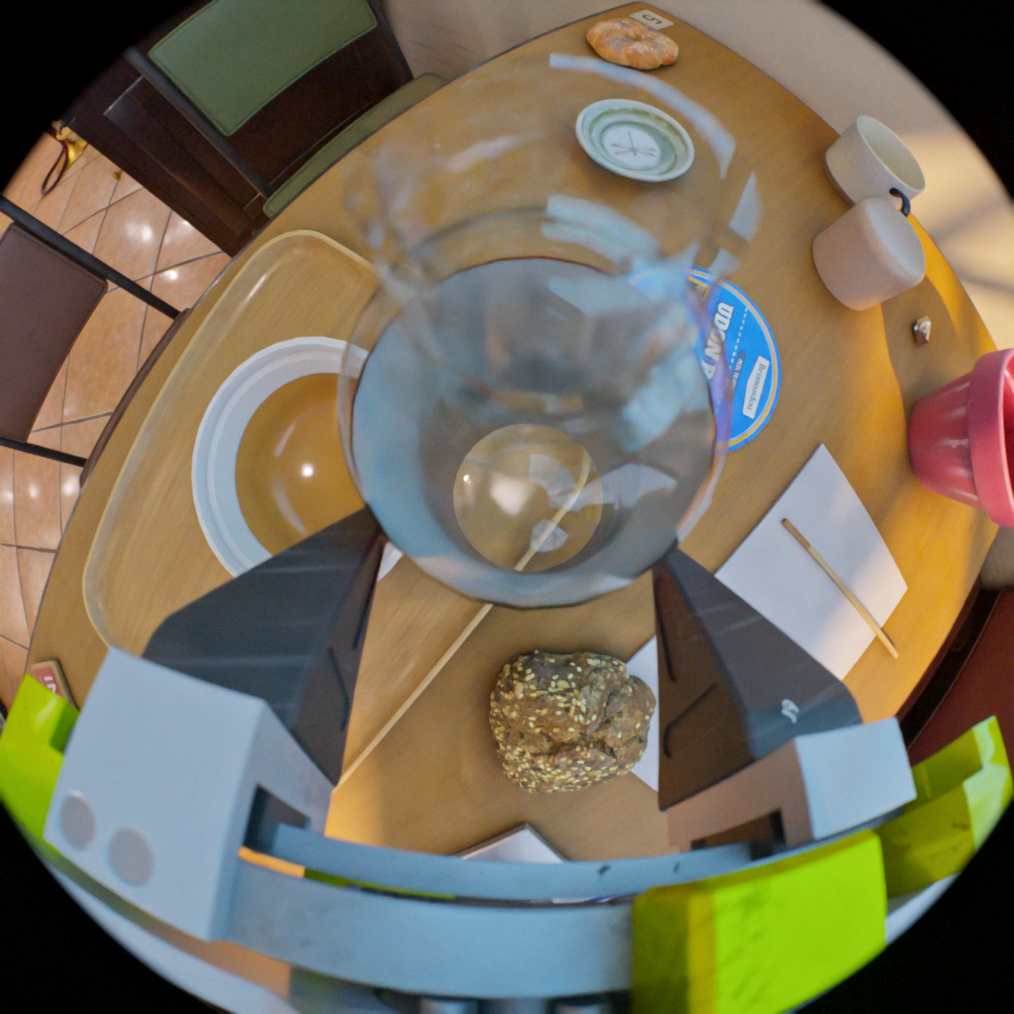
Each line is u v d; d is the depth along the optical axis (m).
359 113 0.810
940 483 0.255
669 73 0.281
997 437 0.168
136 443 0.278
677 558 0.096
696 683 0.070
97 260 0.375
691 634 0.076
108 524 0.286
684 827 0.060
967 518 0.290
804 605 0.291
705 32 0.305
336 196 0.289
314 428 0.282
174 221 1.000
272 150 0.724
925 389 0.288
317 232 0.273
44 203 0.996
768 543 0.290
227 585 0.063
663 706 0.081
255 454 0.263
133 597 0.295
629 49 0.257
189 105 0.321
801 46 0.231
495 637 0.296
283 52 0.350
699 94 0.282
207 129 0.374
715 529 0.293
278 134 0.694
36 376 0.388
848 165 0.246
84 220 1.001
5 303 0.272
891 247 0.206
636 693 0.275
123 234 1.002
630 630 0.296
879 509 0.291
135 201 0.998
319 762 0.056
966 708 0.443
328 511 0.283
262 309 0.288
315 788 0.054
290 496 0.283
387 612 0.292
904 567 0.292
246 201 0.799
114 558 0.294
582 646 0.296
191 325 0.292
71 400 1.019
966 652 0.560
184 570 0.293
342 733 0.070
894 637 0.294
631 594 0.295
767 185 0.285
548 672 0.278
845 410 0.290
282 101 0.616
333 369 0.241
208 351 0.287
